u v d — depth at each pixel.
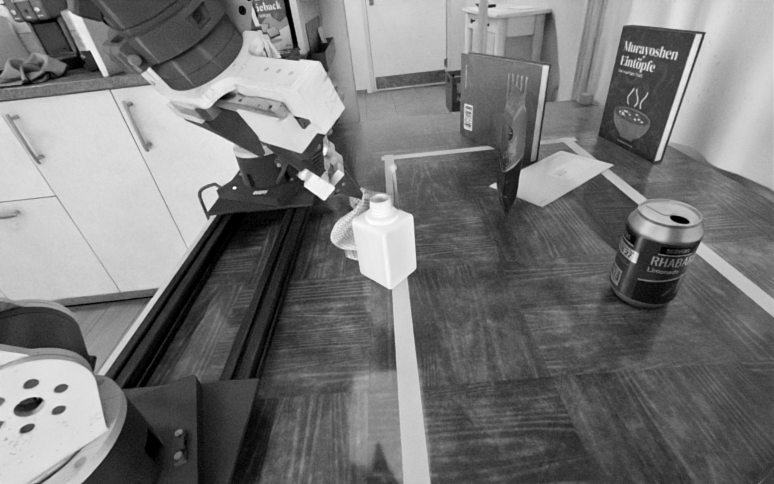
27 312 0.220
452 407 0.348
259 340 0.400
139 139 1.157
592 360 0.375
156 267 1.471
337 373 0.391
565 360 0.378
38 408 0.200
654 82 0.682
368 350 0.412
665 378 0.352
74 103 1.118
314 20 1.325
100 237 1.380
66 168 1.227
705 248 0.499
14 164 1.209
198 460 0.282
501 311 0.441
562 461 0.302
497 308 0.445
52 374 0.196
